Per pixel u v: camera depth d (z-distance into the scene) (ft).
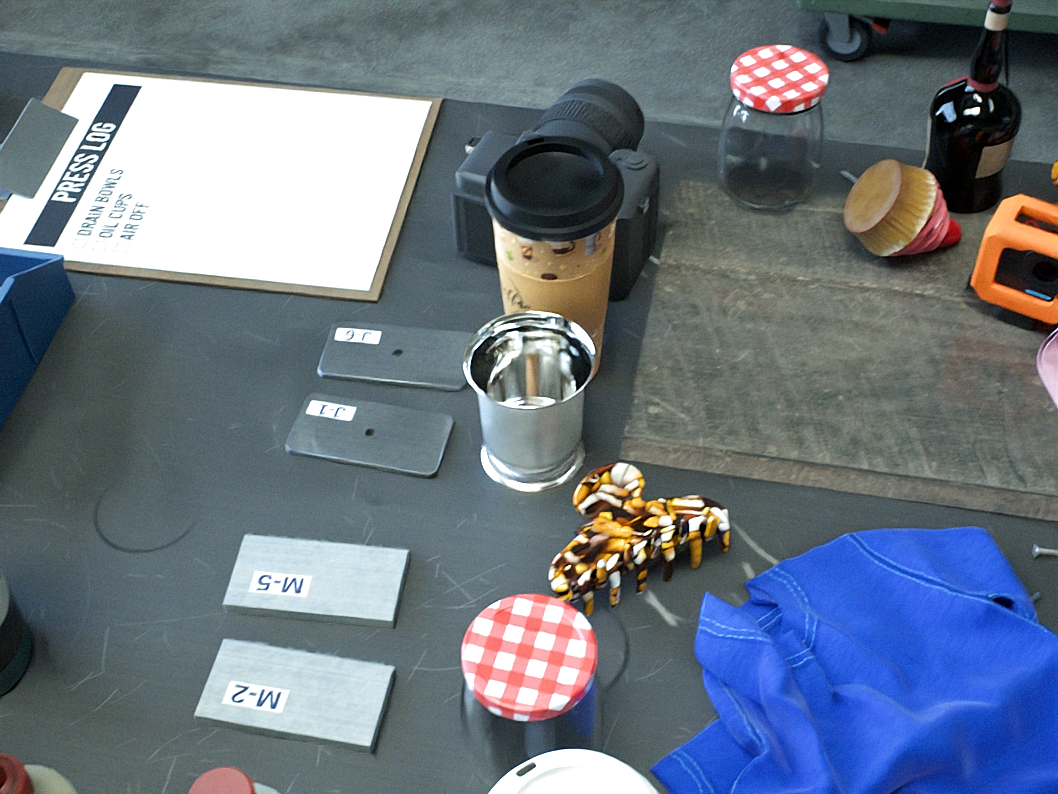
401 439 3.067
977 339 3.231
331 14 9.200
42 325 3.246
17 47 9.048
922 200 3.244
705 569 2.854
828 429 3.073
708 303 3.323
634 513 2.803
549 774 2.142
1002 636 2.699
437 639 2.765
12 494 3.016
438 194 3.596
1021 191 3.552
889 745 2.474
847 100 8.512
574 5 9.201
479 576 2.856
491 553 2.891
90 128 3.774
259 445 3.086
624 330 3.280
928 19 8.294
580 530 2.856
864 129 8.336
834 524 2.917
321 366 3.208
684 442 3.059
